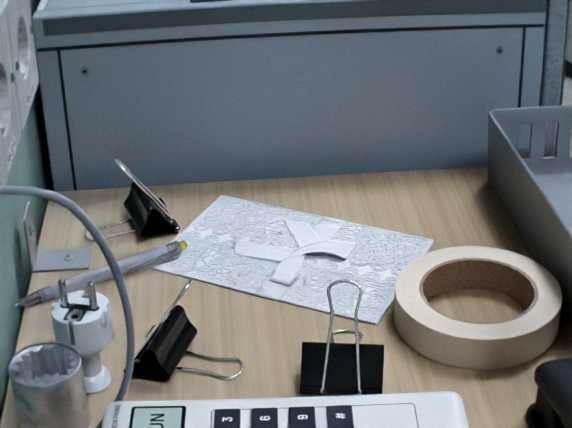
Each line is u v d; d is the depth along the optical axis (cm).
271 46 88.2
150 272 79.3
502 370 68.2
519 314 73.6
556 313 69.3
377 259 80.0
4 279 74.1
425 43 89.2
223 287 77.4
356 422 56.7
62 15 85.2
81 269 79.7
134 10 85.6
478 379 67.5
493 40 89.5
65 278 78.8
